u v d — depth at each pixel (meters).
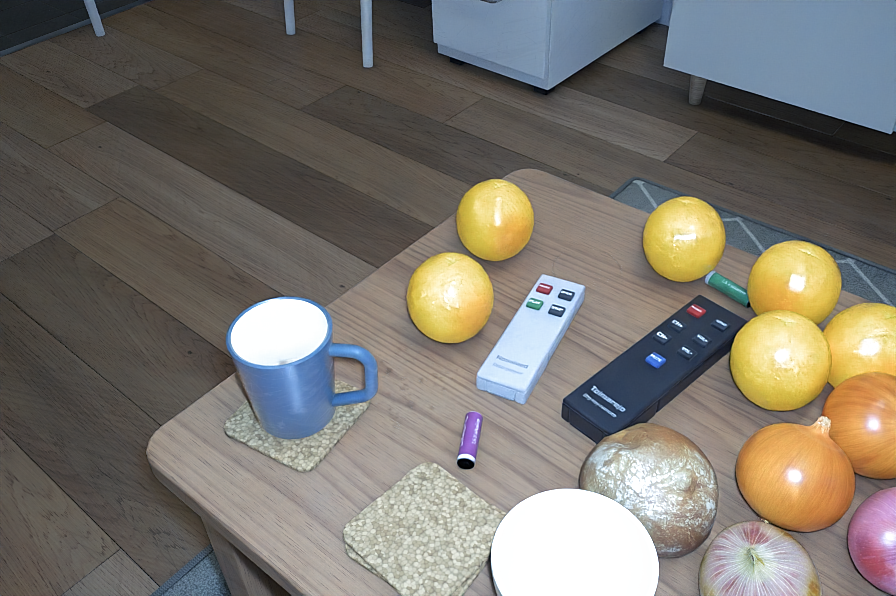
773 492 0.573
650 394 0.684
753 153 1.812
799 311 0.725
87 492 1.192
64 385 1.353
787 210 1.650
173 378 1.358
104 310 1.491
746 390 0.678
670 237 0.779
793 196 1.686
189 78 2.175
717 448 0.671
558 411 0.706
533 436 0.686
